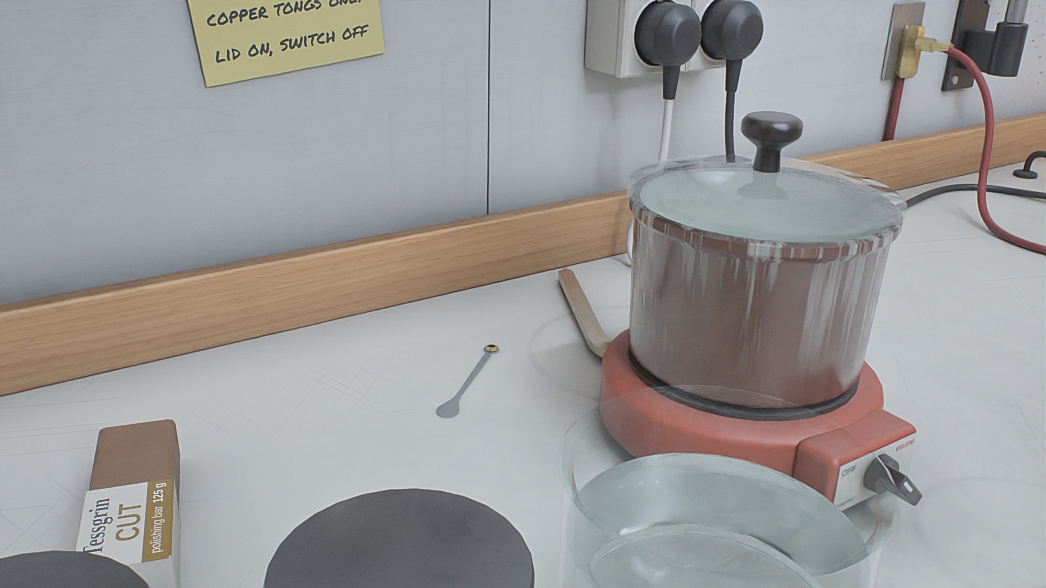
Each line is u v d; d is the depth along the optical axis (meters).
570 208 0.634
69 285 0.493
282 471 0.417
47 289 0.488
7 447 0.429
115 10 0.459
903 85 0.815
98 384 0.485
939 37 0.835
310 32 0.514
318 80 0.529
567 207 0.633
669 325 0.397
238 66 0.498
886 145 0.810
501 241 0.611
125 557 0.327
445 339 0.542
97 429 0.445
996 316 0.591
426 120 0.577
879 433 0.390
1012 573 0.365
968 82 0.875
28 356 0.470
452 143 0.593
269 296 0.532
